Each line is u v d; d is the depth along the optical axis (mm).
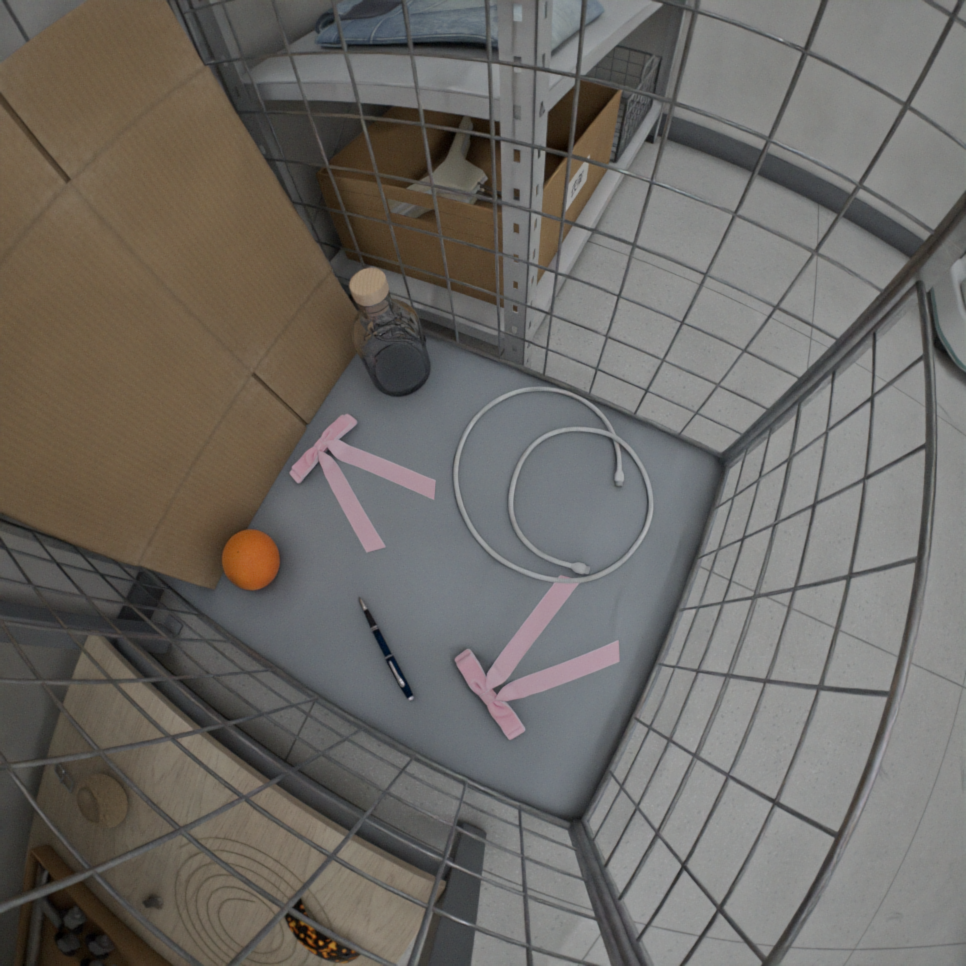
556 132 832
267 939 357
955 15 81
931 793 533
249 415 553
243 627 566
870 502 741
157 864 384
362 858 405
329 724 653
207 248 412
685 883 542
